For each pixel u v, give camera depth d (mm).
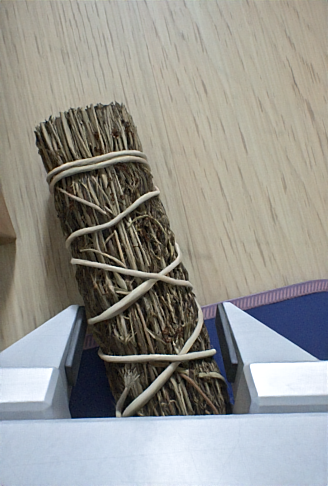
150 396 97
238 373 96
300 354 94
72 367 96
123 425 68
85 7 147
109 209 108
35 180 136
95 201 106
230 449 65
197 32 151
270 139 150
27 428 68
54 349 95
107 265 103
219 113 148
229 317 109
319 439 66
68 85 142
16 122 138
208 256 141
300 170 150
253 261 143
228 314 110
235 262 142
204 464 62
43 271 133
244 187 146
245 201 145
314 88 155
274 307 138
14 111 139
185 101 147
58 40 144
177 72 148
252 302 137
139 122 144
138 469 62
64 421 69
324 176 151
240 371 94
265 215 146
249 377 85
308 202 148
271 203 147
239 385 91
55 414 82
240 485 60
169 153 144
